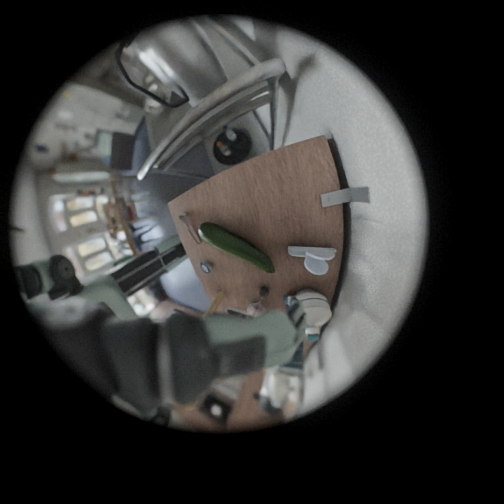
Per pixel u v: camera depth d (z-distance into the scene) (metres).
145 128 1.464
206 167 1.140
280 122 0.276
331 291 0.154
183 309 2.583
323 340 0.162
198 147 1.103
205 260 0.316
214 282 0.331
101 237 2.300
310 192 0.143
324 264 0.124
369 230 0.075
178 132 0.155
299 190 0.152
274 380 0.220
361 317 0.063
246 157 0.659
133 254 1.429
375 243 0.064
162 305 2.867
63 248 1.210
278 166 0.157
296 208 0.163
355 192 0.091
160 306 2.824
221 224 0.250
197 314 2.316
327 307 0.117
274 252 0.207
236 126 0.606
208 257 0.305
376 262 0.060
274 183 0.170
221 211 0.240
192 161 1.201
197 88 0.129
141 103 1.092
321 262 0.130
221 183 0.219
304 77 0.063
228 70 0.127
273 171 0.164
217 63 0.088
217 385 0.785
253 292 0.266
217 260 0.291
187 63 0.071
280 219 0.183
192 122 0.141
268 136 0.577
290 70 0.072
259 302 0.247
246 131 0.574
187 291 2.348
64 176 1.099
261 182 0.181
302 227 0.166
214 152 0.742
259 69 0.058
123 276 0.363
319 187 0.133
